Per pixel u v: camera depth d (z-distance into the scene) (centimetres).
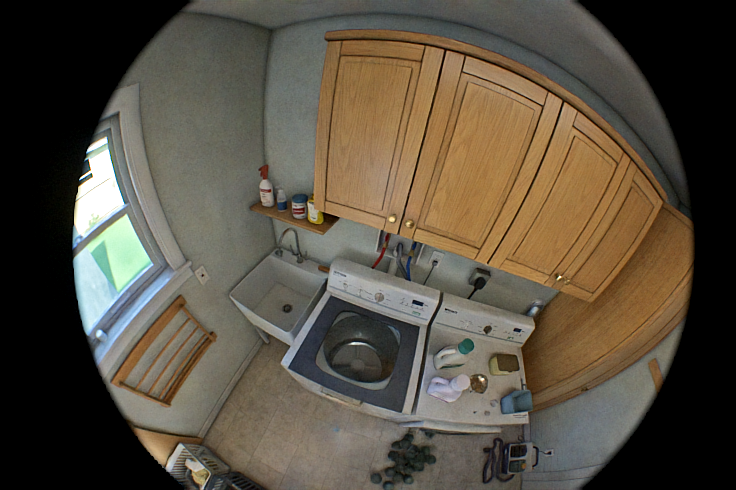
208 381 81.6
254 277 123.6
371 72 40.9
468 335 106.5
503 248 60.8
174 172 47.5
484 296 118.0
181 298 63.1
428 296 105.8
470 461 90.6
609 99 28.6
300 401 121.2
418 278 124.7
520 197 49.3
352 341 148.7
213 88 46.5
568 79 37.1
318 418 113.5
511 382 81.3
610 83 20.5
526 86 31.0
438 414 67.6
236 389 108.7
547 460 58.0
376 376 127.8
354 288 112.3
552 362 78.0
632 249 37.7
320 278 132.7
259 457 70.3
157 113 27.7
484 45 43.9
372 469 85.4
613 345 40.8
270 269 141.5
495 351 98.7
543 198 47.2
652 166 29.9
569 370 62.0
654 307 23.7
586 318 65.8
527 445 82.3
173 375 50.6
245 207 101.4
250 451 71.3
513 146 42.2
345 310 107.3
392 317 110.3
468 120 42.5
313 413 115.9
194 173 58.5
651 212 26.4
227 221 89.8
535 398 81.3
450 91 39.1
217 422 77.8
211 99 49.0
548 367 79.2
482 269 106.2
